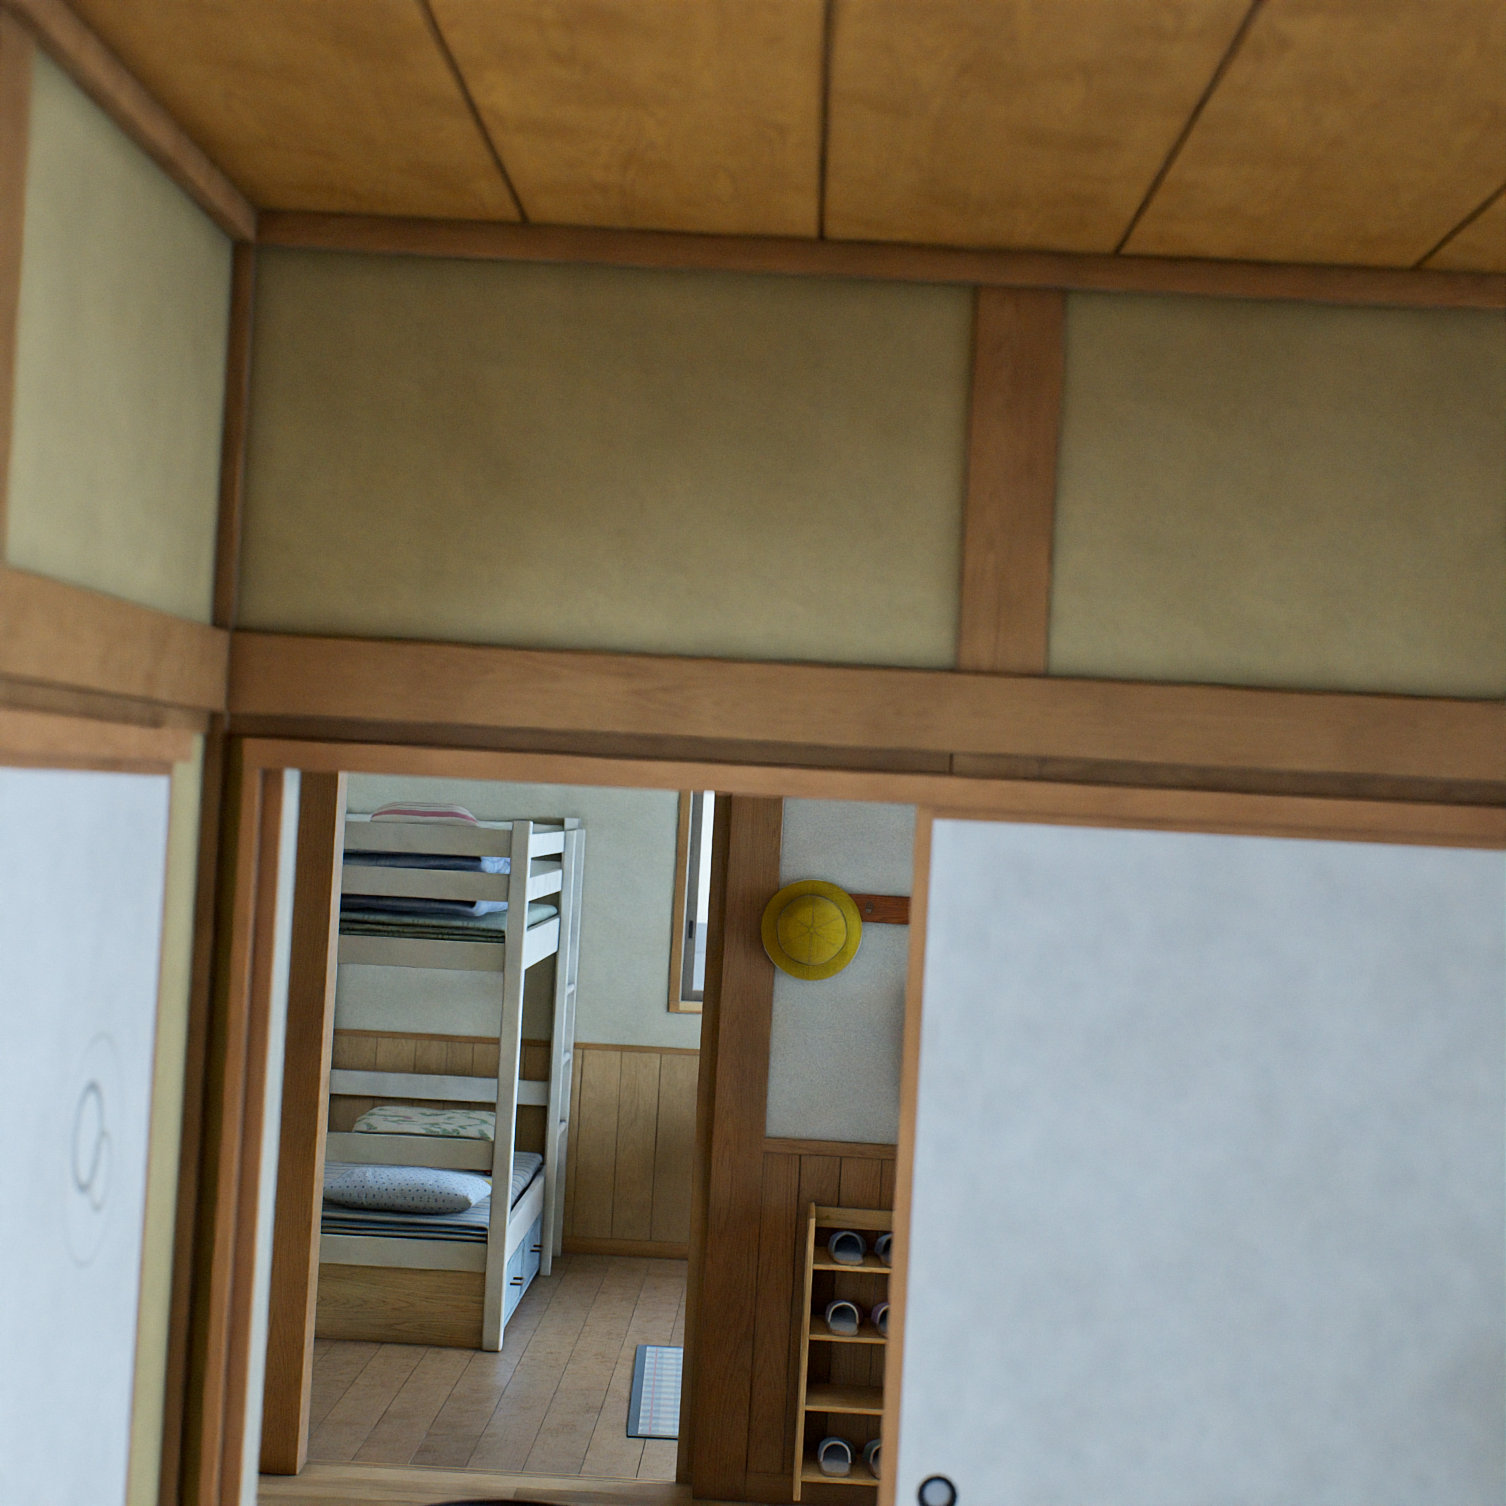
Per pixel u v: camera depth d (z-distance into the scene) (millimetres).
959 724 4460
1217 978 4439
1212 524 4489
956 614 4494
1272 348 4492
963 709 4460
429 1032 11465
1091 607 4490
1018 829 4448
